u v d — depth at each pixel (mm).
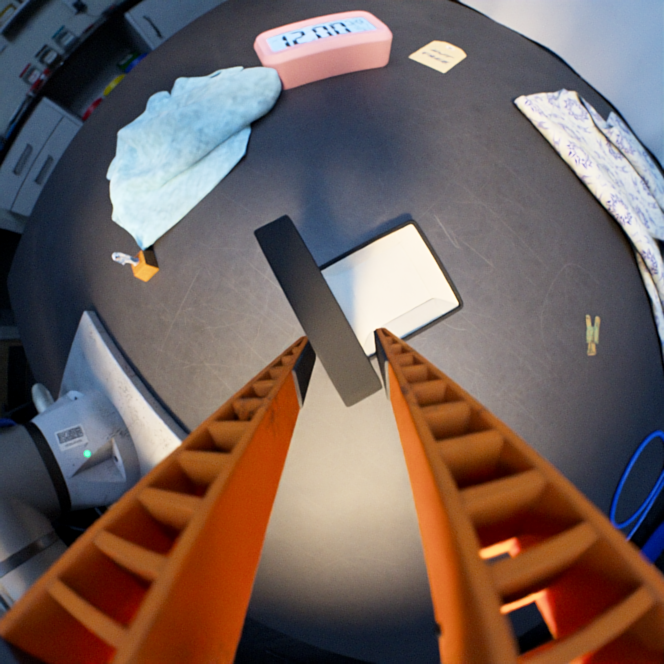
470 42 165
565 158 155
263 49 142
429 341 181
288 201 189
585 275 165
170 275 200
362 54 157
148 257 192
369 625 188
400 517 184
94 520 1140
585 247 164
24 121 273
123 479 168
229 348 195
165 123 155
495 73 165
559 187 165
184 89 167
